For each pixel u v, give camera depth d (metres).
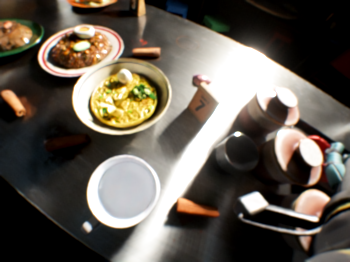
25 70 0.316
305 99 0.439
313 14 1.798
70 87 0.315
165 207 0.243
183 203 0.233
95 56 0.328
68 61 0.311
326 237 0.068
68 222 0.207
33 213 0.851
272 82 0.443
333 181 0.121
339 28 1.289
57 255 0.615
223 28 1.468
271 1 1.347
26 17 0.410
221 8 2.365
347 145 0.384
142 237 0.217
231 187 0.276
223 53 0.464
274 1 1.372
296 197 0.207
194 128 0.320
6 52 0.313
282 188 0.290
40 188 0.219
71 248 0.641
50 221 0.674
